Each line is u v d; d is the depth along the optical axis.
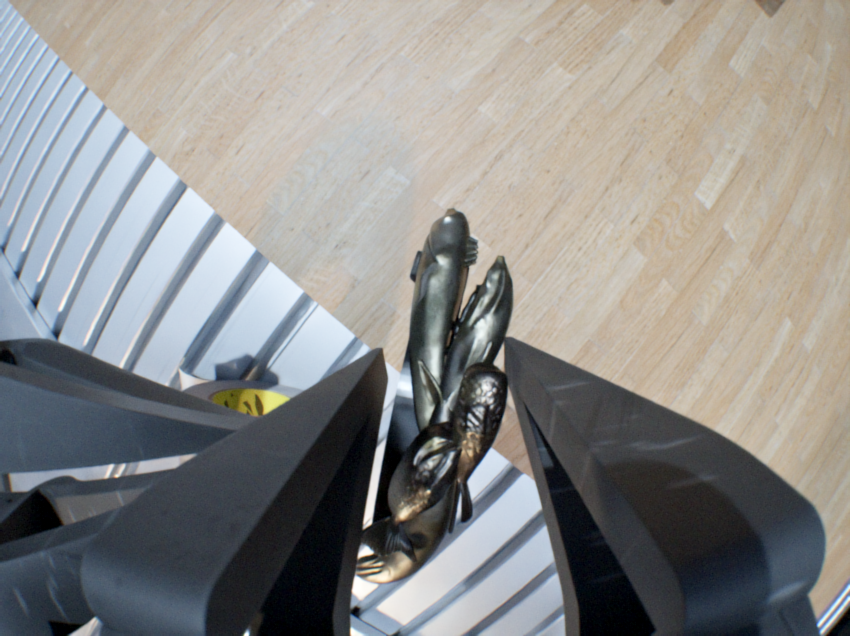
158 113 0.202
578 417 0.058
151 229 0.215
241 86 0.201
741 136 0.196
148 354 0.216
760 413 0.209
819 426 0.209
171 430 0.062
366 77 0.199
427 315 0.094
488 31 0.196
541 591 0.224
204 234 0.214
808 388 0.207
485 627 0.230
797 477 0.213
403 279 0.208
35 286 0.215
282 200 0.206
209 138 0.203
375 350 0.098
